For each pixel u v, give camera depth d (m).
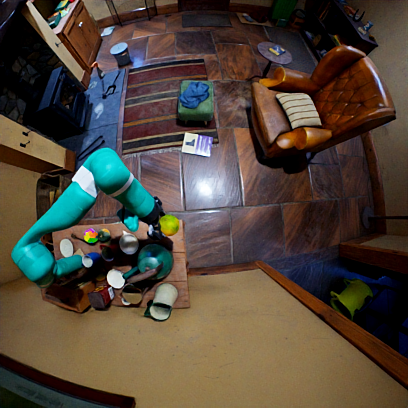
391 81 0.918
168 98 1.641
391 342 1.361
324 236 1.535
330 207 1.554
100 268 0.776
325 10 1.150
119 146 1.624
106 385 0.294
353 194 1.558
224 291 1.008
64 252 0.811
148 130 1.621
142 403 0.253
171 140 1.610
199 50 1.706
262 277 1.147
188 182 1.588
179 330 0.627
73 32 1.109
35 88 0.967
